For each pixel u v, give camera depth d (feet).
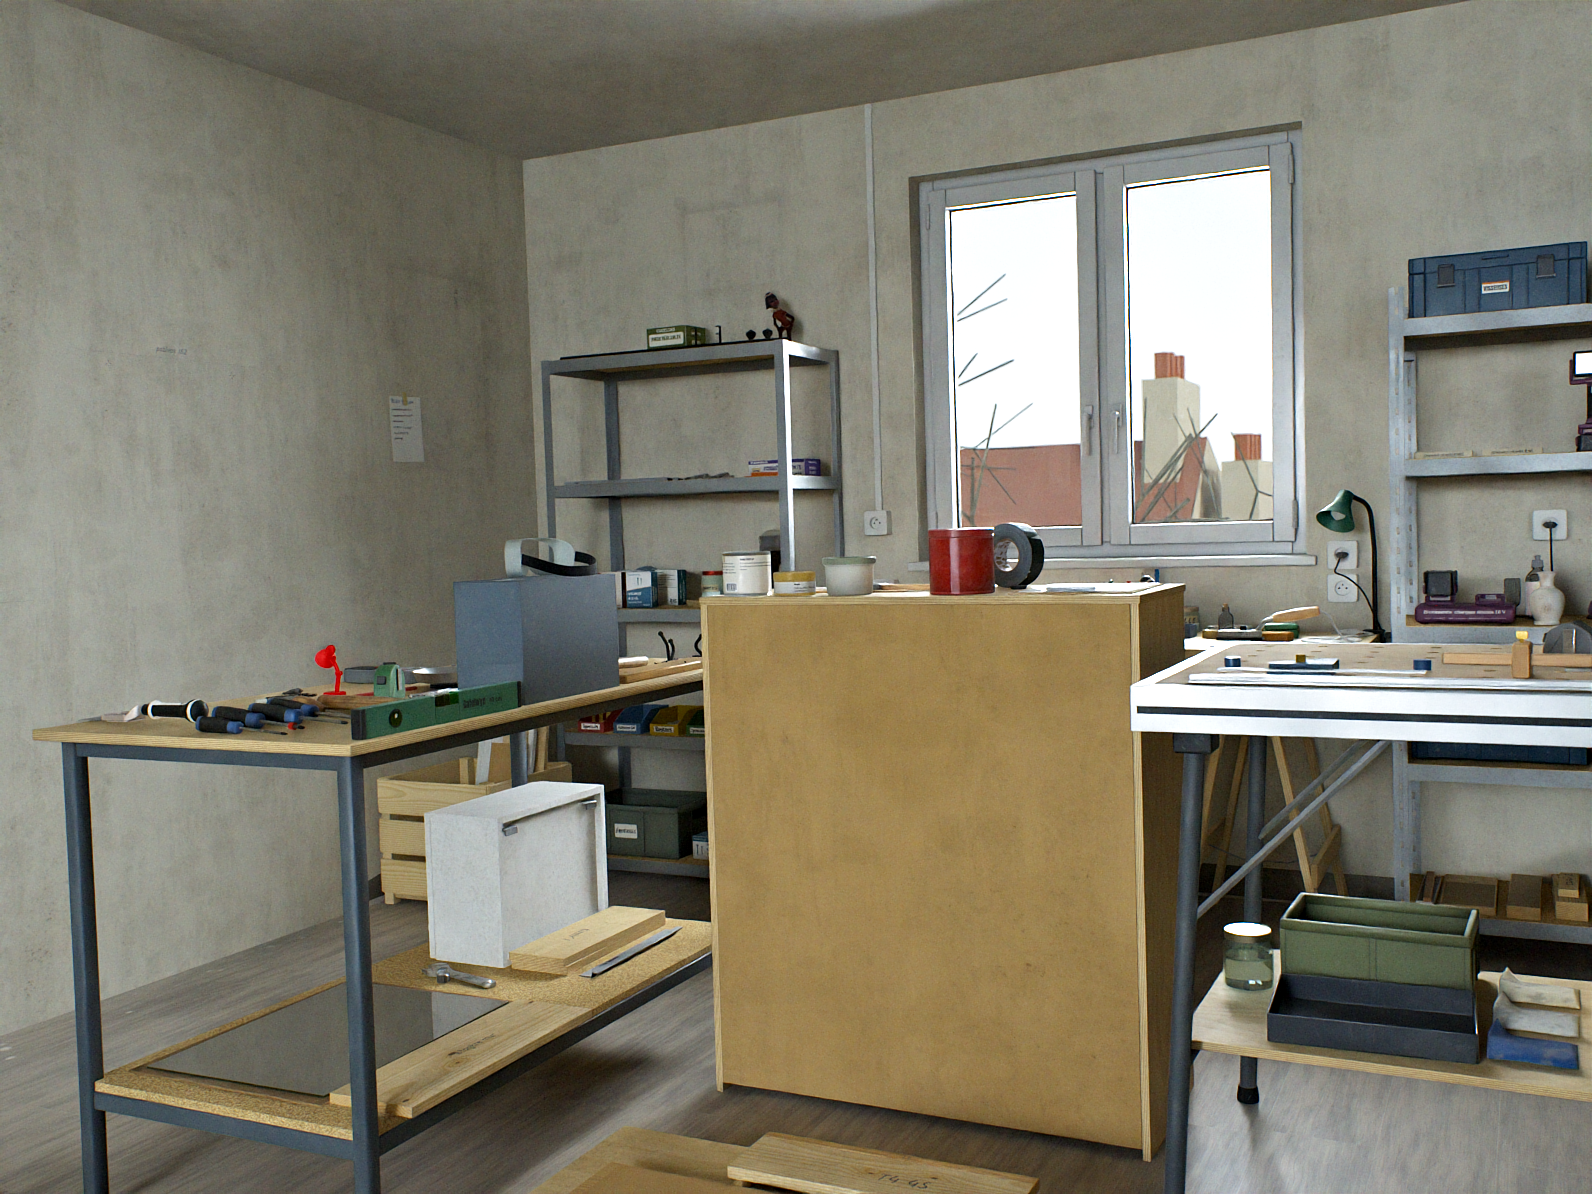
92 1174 8.433
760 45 13.735
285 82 14.383
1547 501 13.178
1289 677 7.173
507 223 17.459
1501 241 13.217
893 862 9.357
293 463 14.428
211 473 13.540
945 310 15.733
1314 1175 8.525
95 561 12.455
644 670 9.965
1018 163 15.157
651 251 17.028
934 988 9.285
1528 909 12.171
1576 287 11.880
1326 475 13.967
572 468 17.683
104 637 12.529
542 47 13.613
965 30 13.499
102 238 12.543
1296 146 14.177
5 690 11.729
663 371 17.002
